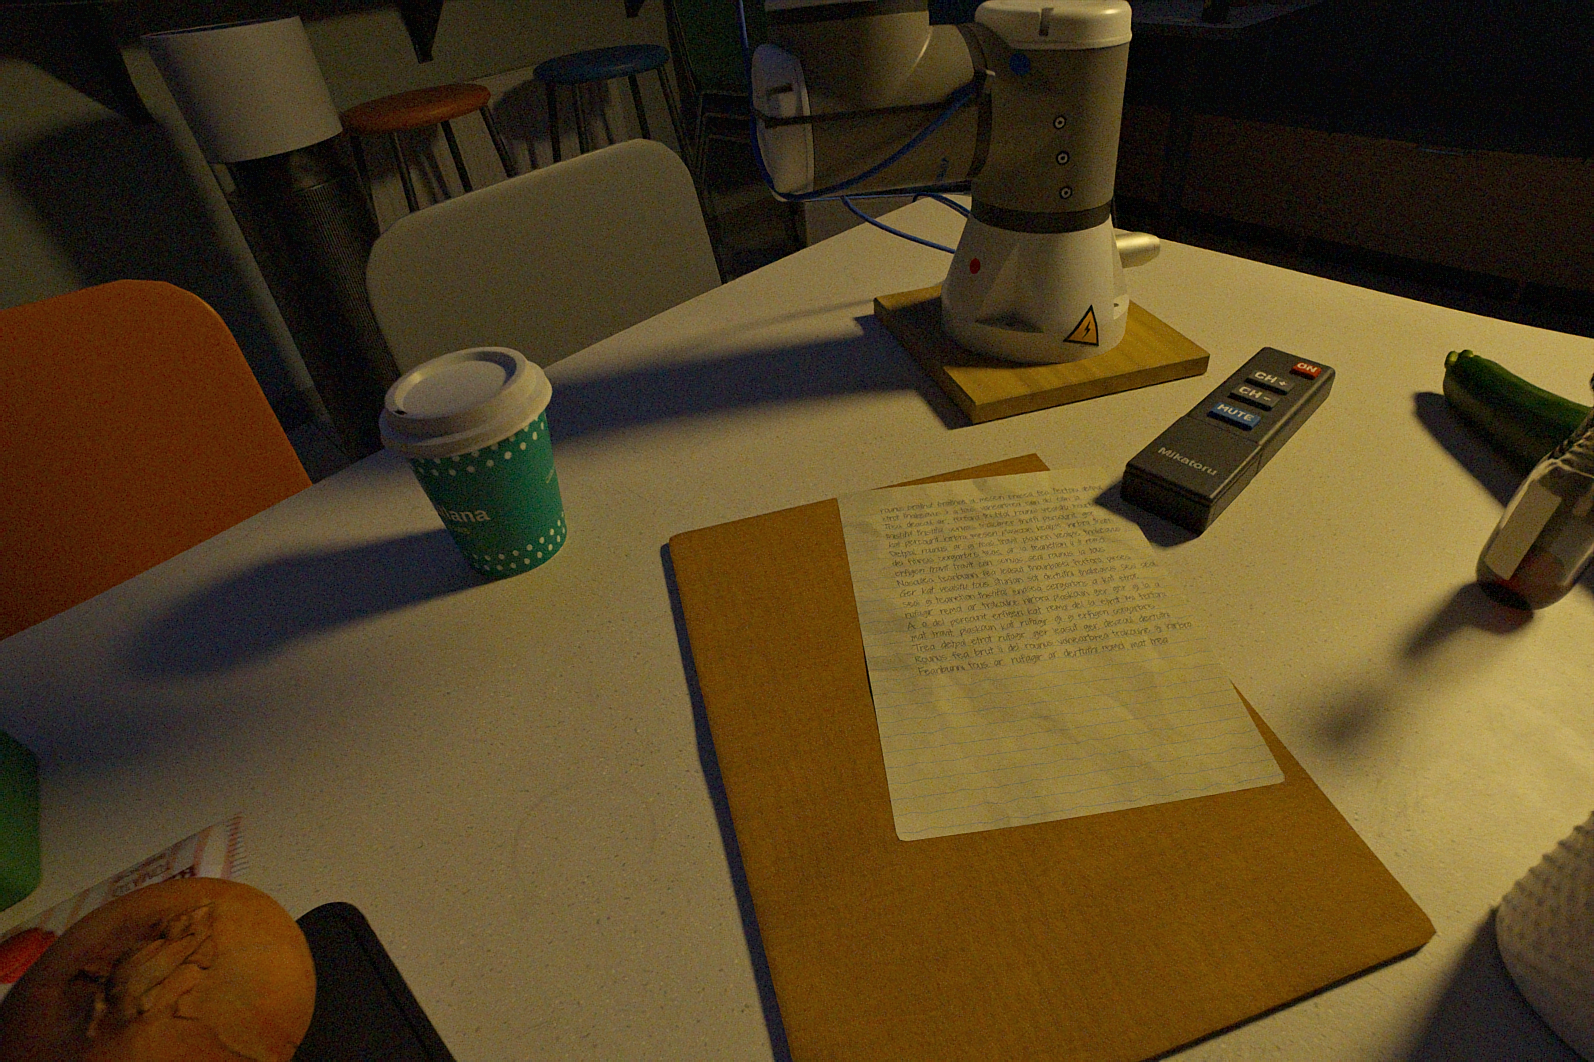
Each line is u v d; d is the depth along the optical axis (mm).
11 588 675
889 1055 232
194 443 734
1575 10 2032
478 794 320
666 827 303
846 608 380
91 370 668
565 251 837
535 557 421
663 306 939
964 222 780
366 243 1478
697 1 2383
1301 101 2335
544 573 423
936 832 289
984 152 447
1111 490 433
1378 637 343
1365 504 413
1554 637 333
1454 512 403
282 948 226
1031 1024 235
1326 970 237
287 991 221
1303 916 250
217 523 765
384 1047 244
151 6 1577
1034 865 275
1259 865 266
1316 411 485
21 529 669
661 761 327
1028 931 257
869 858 283
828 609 381
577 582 415
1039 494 434
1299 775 291
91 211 1637
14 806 308
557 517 426
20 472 658
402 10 1894
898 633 365
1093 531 408
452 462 365
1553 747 292
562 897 283
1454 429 460
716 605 389
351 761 336
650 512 456
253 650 394
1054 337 507
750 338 614
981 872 275
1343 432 466
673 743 334
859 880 277
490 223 771
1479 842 267
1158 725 315
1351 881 257
